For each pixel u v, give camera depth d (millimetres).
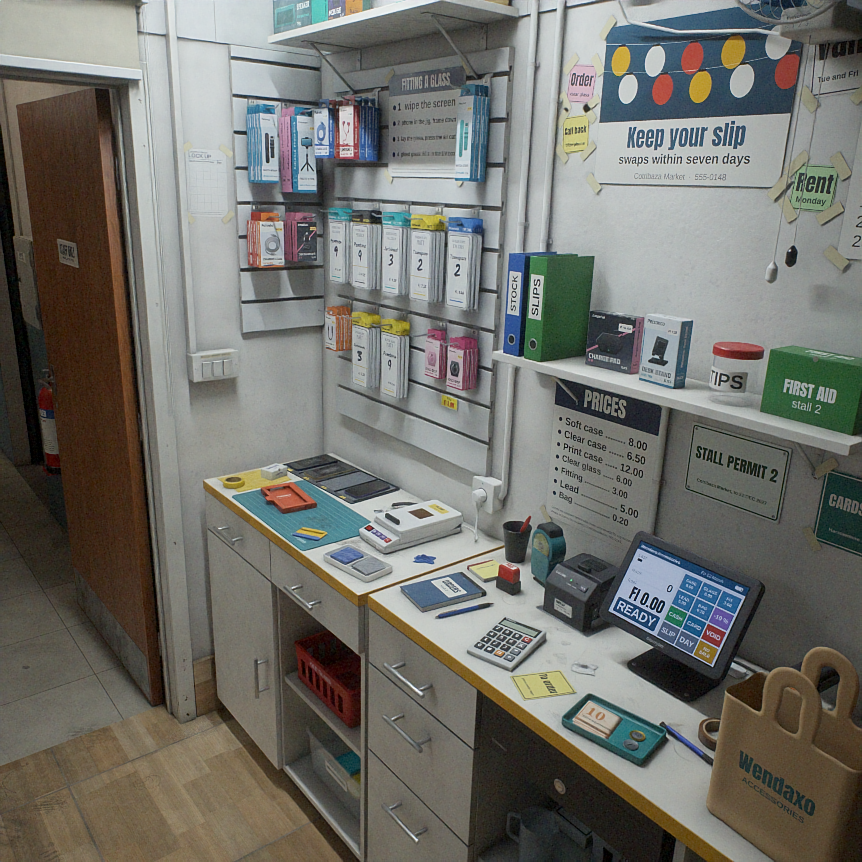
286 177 2383
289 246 2443
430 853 1764
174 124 2189
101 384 2605
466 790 1606
